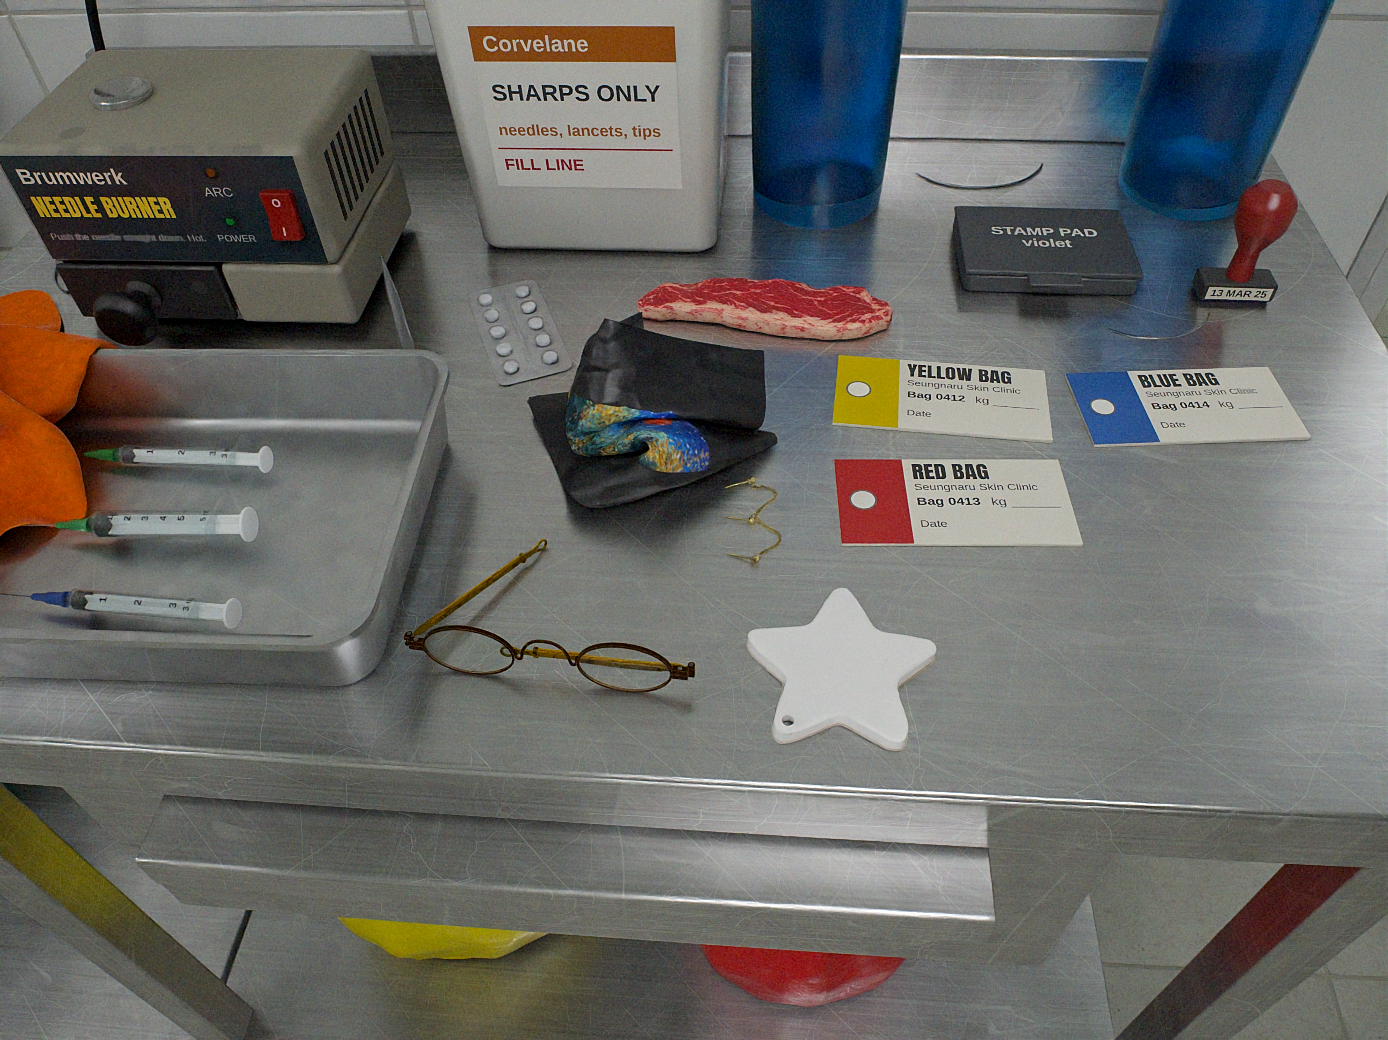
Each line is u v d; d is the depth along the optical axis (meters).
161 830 0.439
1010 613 0.443
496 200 0.611
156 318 0.561
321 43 0.724
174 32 0.726
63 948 1.091
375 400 0.521
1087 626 0.437
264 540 0.482
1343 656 0.423
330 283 0.561
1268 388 0.532
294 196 0.521
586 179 0.594
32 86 0.764
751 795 0.399
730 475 0.503
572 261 0.630
